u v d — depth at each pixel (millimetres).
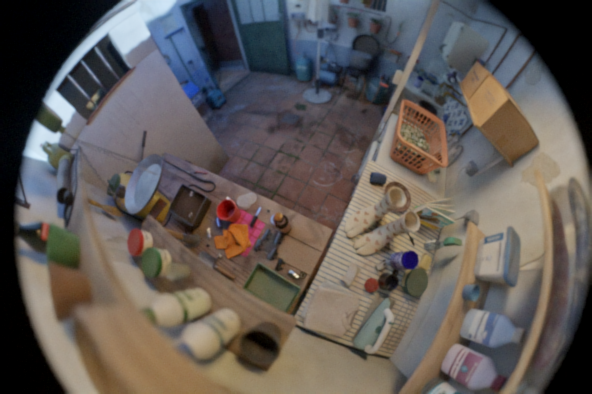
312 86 2201
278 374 330
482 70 198
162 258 344
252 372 296
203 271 377
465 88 376
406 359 550
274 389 265
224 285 370
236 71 2465
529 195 204
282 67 2127
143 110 596
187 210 807
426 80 1144
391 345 656
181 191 825
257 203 846
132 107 497
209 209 846
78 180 139
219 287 369
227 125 2038
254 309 357
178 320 226
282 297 743
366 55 1339
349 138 1928
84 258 96
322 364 464
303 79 2146
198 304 302
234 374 259
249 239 804
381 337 538
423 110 764
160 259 333
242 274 772
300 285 758
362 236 781
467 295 307
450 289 548
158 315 192
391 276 721
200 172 890
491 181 448
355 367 502
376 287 687
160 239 396
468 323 286
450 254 652
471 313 298
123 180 504
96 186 484
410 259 616
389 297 714
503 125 222
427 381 275
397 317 689
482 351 216
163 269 343
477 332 233
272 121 2015
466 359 208
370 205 813
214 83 1925
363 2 325
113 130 450
